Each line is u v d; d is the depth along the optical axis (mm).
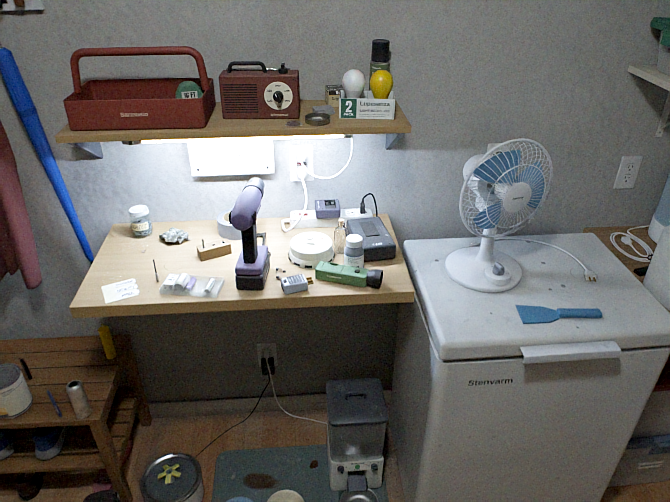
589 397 1394
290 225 1647
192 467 1802
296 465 1937
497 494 1599
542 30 1450
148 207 1635
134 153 1539
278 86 1312
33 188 1569
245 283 1349
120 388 1976
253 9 1362
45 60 1381
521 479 1567
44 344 1816
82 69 1402
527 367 1311
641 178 1728
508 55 1479
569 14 1432
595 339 1275
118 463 1697
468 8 1404
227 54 1416
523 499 1627
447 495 1577
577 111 1585
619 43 1485
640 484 1870
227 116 1350
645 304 1370
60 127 1479
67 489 1846
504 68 1498
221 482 1876
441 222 1754
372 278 1353
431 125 1571
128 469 1918
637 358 1330
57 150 1514
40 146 1448
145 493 1712
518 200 1294
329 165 1612
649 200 1777
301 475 1902
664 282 1426
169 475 1734
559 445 1495
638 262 1628
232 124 1324
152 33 1371
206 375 2030
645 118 1615
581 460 1544
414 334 1534
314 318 1925
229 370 2026
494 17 1422
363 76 1334
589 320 1316
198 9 1350
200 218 1671
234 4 1351
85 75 1411
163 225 1644
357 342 2005
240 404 2113
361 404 1705
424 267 1511
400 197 1691
